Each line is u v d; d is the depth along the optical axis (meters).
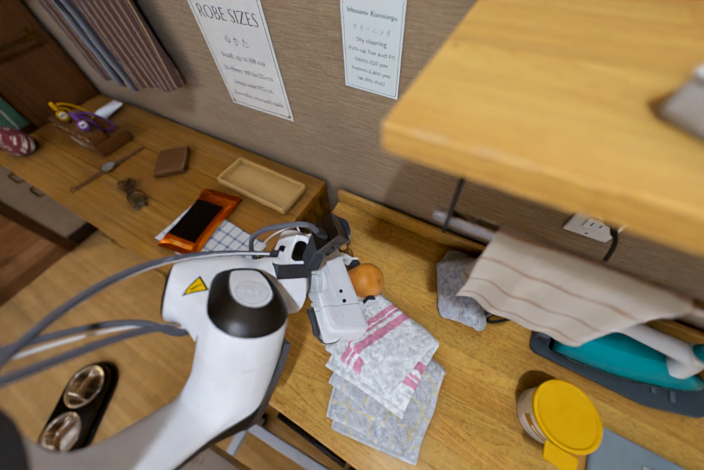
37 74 0.976
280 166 0.836
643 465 0.453
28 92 0.974
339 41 0.464
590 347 0.496
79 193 0.819
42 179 0.863
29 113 0.994
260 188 0.782
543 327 0.333
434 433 0.498
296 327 0.616
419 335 0.544
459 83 0.177
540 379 0.536
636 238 0.464
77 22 0.663
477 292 0.355
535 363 0.551
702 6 0.219
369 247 0.720
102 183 0.838
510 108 0.160
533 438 0.487
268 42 0.536
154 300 1.576
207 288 0.327
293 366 0.572
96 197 0.806
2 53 0.895
